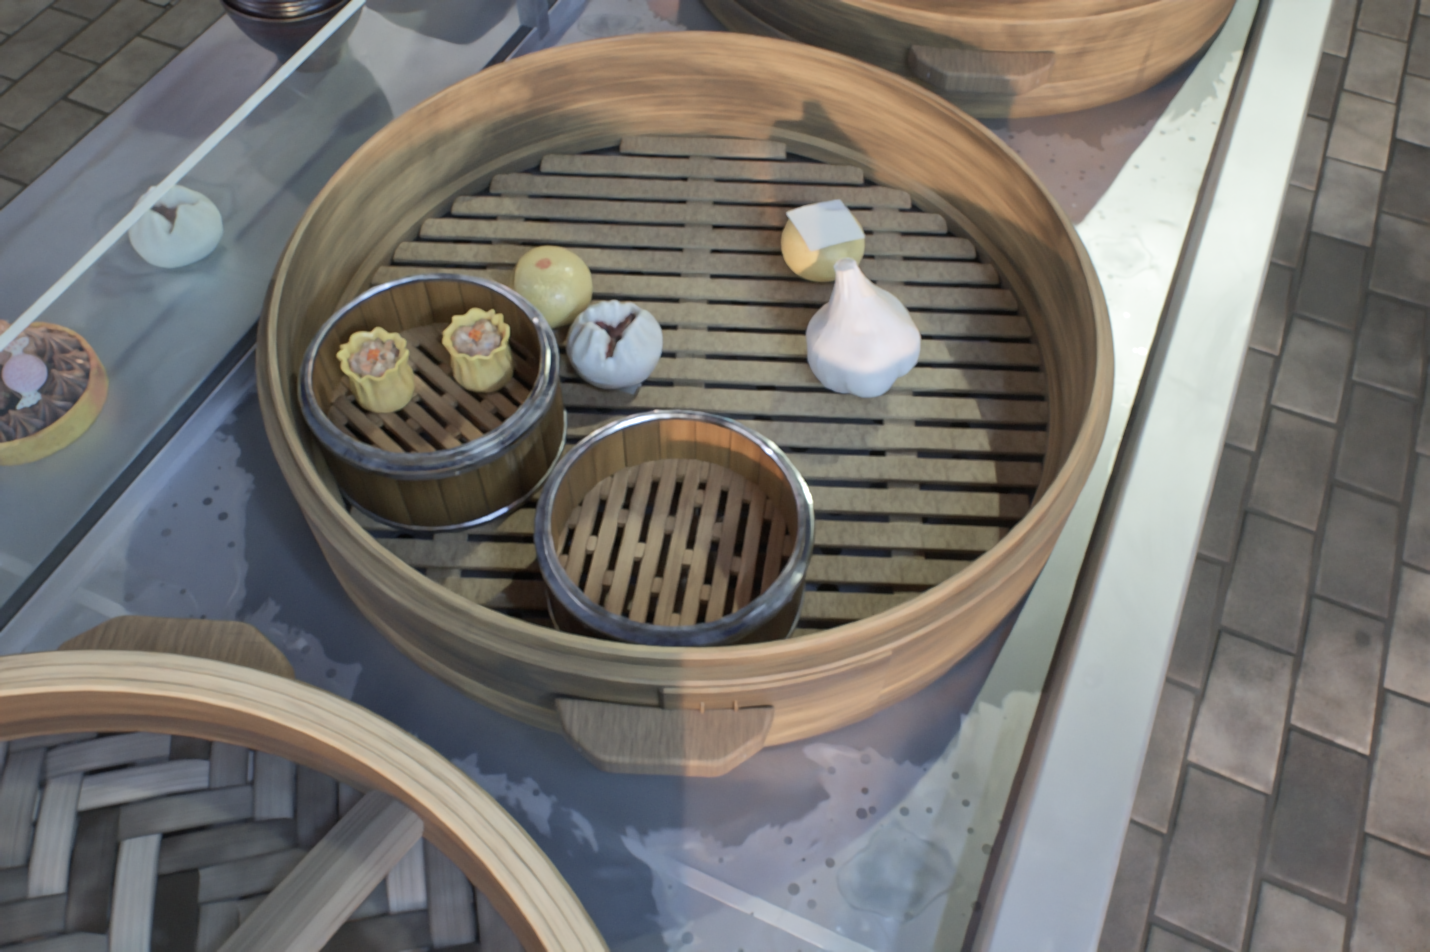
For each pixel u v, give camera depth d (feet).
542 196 2.658
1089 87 2.703
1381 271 6.375
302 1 2.579
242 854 1.337
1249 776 4.760
